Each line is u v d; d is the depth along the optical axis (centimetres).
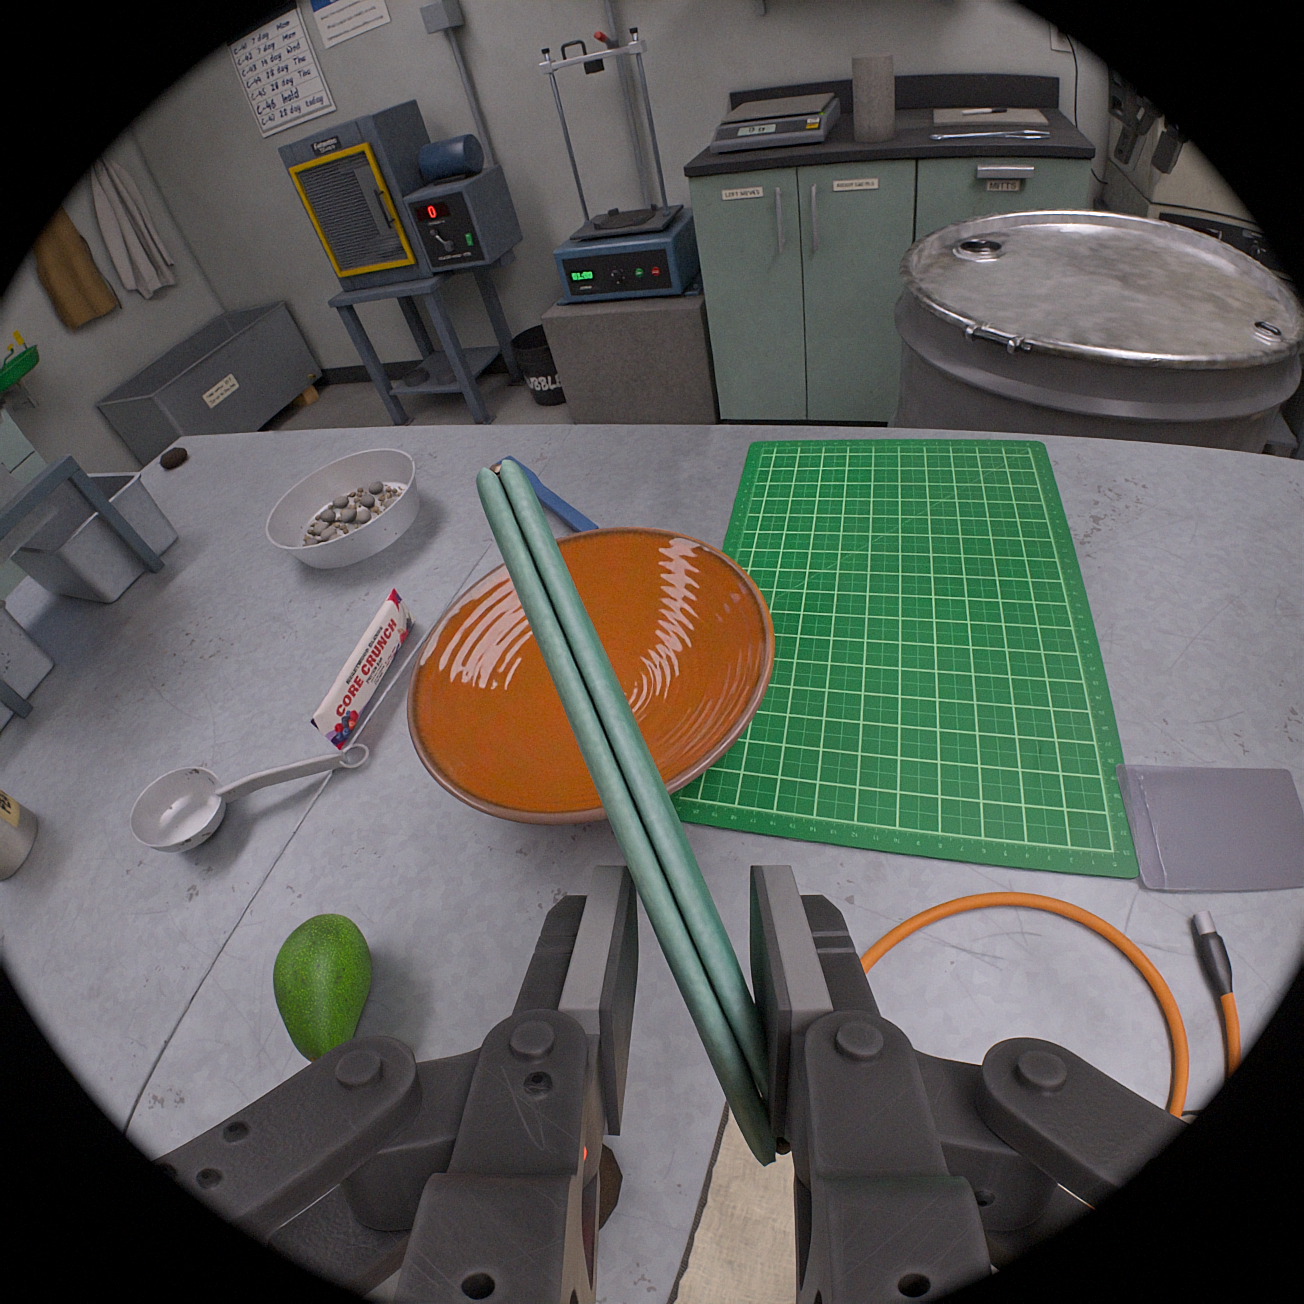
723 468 68.0
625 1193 28.7
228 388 284.0
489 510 10.8
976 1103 6.1
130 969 41.2
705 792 42.6
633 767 9.6
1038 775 38.7
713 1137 29.8
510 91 205.7
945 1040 30.7
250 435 101.8
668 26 177.2
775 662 48.8
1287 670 39.5
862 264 165.3
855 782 41.0
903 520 56.7
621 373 228.2
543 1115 5.8
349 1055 6.4
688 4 170.5
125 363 280.5
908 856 37.6
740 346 195.4
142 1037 37.5
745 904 37.6
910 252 98.6
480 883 41.7
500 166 213.5
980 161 136.9
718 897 38.2
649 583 52.0
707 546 49.4
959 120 149.3
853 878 37.4
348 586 66.8
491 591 52.0
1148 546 49.6
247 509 83.8
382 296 234.0
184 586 74.2
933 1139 5.3
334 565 69.2
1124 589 47.3
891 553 54.2
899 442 64.6
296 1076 6.2
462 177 204.7
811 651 48.8
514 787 40.4
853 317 177.3
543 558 10.4
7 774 58.0
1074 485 56.1
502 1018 35.6
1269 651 40.8
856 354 185.4
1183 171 120.7
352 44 202.3
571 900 10.5
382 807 47.2
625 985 9.1
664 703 46.3
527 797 39.2
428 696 45.5
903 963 33.7
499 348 282.5
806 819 40.0
